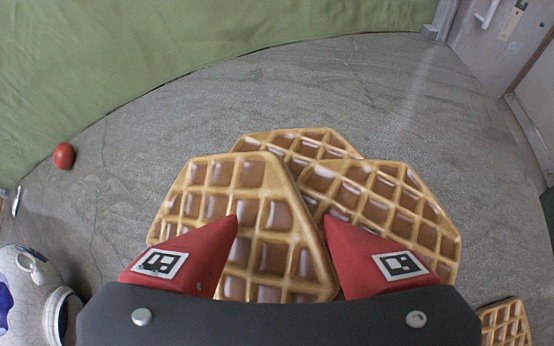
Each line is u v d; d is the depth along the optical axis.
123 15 0.215
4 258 0.114
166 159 0.302
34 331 0.103
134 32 0.252
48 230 0.302
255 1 0.270
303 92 0.308
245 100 0.318
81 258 0.264
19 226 0.336
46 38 0.167
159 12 0.239
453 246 0.156
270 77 0.329
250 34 0.328
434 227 0.165
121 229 0.272
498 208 0.196
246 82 0.333
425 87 0.284
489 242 0.184
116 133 0.350
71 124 0.357
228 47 0.339
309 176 0.199
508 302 0.130
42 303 0.139
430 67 0.299
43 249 0.286
